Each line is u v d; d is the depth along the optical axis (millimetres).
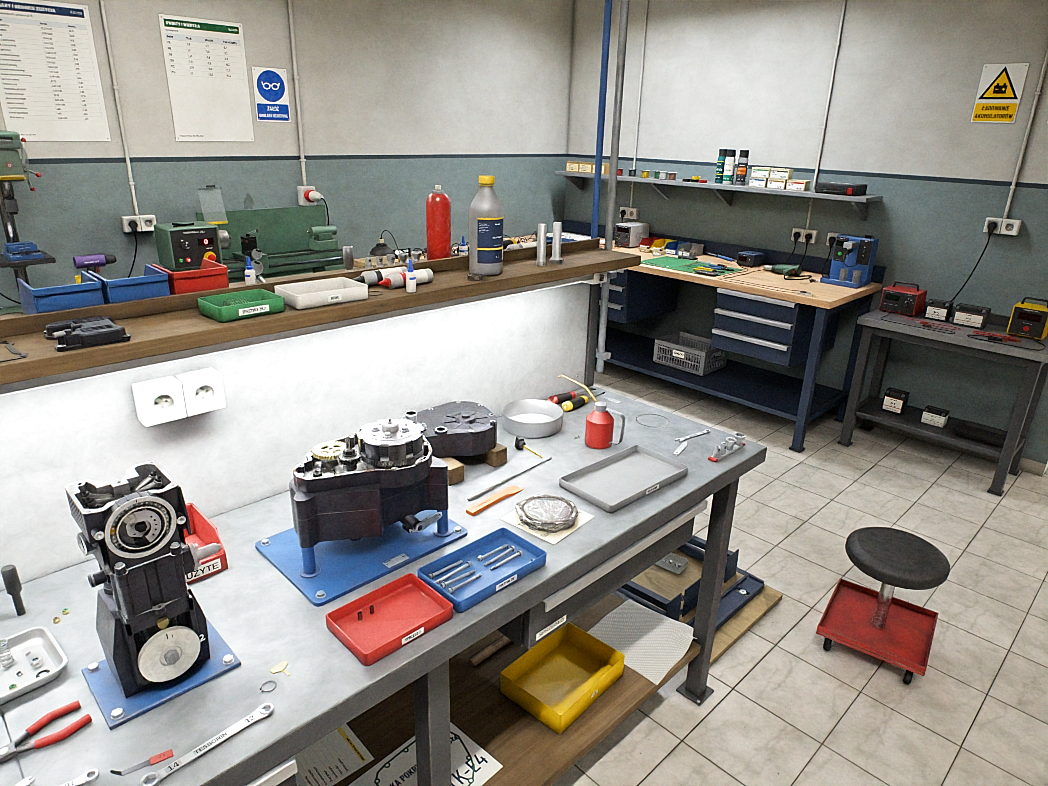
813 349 3739
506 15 4793
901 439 4147
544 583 1305
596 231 2159
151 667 974
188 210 3689
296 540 1392
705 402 4634
